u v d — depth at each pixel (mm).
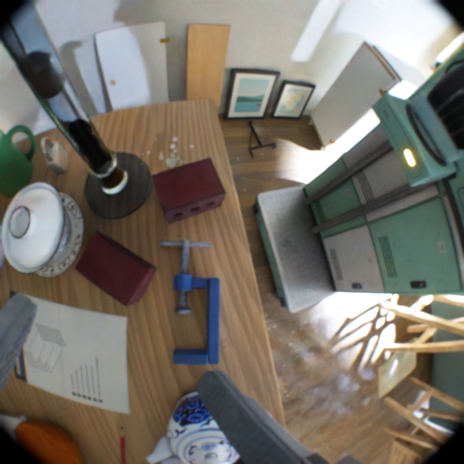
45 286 215
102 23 477
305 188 987
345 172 664
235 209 291
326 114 1140
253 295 268
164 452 138
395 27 579
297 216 980
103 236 203
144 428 193
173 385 220
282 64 915
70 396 180
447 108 182
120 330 224
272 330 990
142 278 200
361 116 886
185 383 224
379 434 898
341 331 1053
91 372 200
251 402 81
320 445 838
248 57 849
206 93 972
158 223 267
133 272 200
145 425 195
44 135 260
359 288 734
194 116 317
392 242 552
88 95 801
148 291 245
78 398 183
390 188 523
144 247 257
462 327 545
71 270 229
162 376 221
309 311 1048
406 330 1142
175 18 568
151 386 214
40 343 190
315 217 962
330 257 900
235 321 256
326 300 1080
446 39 516
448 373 791
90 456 154
